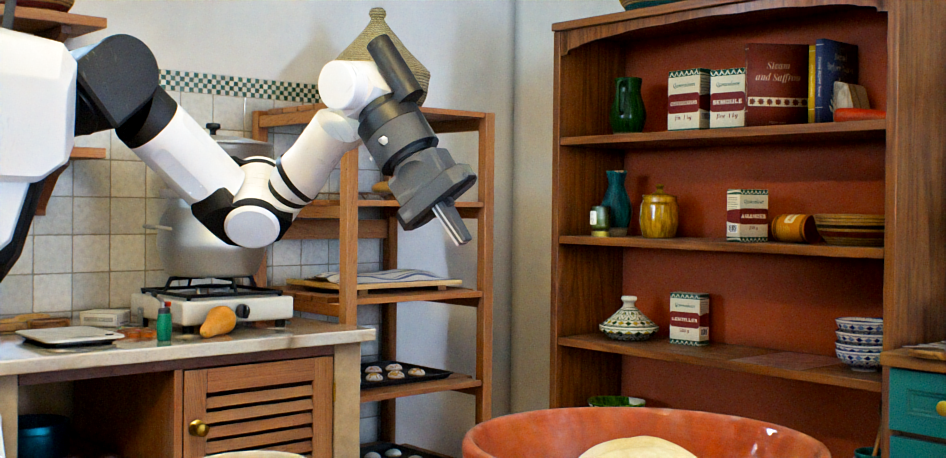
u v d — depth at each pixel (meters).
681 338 3.050
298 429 2.517
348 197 2.715
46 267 2.694
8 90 1.163
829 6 2.751
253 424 2.433
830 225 2.566
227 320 2.420
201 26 2.975
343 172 2.726
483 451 1.092
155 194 2.888
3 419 2.052
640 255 3.343
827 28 2.857
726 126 2.930
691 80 3.009
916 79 2.449
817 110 2.673
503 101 3.761
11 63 1.169
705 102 3.000
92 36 2.768
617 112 3.111
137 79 1.357
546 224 3.671
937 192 2.530
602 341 3.100
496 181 3.744
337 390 2.575
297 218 3.192
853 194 2.799
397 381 2.933
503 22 3.755
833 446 2.841
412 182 1.361
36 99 1.193
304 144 1.455
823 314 2.864
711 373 3.138
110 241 2.805
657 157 3.293
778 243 2.700
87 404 2.659
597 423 1.335
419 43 3.501
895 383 2.271
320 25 3.240
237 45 3.051
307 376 2.519
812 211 2.889
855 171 2.795
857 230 2.523
